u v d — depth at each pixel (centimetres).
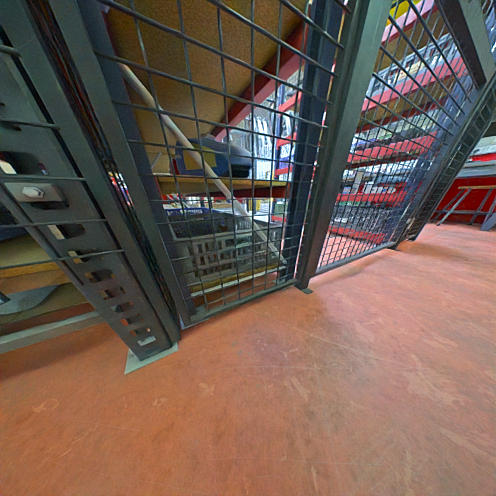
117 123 17.9
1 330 44.1
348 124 34.2
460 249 102.8
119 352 37.4
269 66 40.7
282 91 142.0
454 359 34.9
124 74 20.5
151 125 75.8
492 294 57.0
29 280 24.9
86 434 24.5
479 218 186.6
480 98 63.4
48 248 18.3
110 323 27.3
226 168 45.6
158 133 85.5
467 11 37.3
